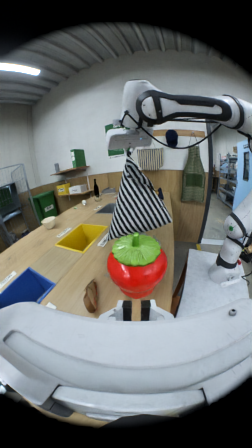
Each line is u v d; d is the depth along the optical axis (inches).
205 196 57.50
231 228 12.03
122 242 14.03
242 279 14.85
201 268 21.84
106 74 37.65
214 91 21.58
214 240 69.78
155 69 27.26
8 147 62.94
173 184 63.06
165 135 49.21
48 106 61.54
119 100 48.14
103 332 2.05
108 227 34.54
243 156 50.93
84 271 20.29
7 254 26.20
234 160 102.30
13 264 22.32
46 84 42.34
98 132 63.85
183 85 28.79
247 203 10.09
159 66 24.62
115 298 14.99
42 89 45.23
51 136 76.25
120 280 11.25
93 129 63.73
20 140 71.32
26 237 34.84
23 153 79.10
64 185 82.28
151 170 64.51
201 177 51.45
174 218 72.20
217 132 129.10
